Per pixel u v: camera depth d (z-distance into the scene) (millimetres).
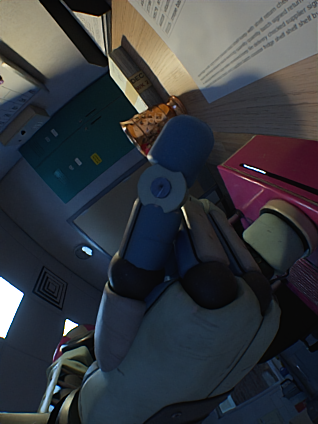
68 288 2227
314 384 786
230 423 1085
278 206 361
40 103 1123
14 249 1848
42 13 424
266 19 76
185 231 51
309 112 97
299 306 842
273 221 357
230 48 121
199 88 210
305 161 373
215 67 156
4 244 1748
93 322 2111
